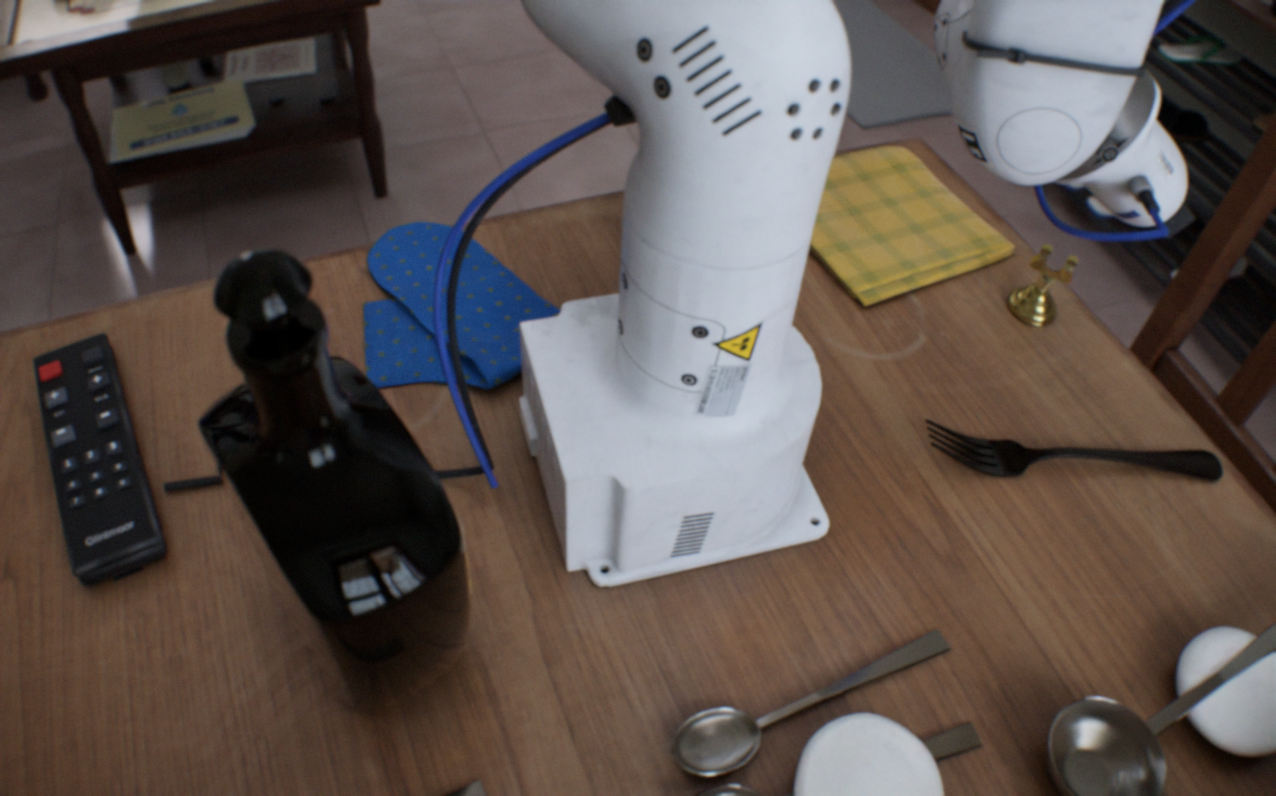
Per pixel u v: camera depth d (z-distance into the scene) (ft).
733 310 1.257
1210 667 1.397
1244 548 1.641
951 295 2.071
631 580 1.537
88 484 1.526
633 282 1.304
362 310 1.937
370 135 5.779
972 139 1.360
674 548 1.517
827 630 1.502
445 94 7.093
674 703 1.406
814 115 1.047
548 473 1.523
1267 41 5.409
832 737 1.314
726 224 1.145
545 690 1.409
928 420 1.717
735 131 1.041
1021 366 1.933
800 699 1.399
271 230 5.910
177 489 1.610
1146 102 1.420
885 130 7.090
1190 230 6.135
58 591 1.454
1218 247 2.572
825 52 1.009
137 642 1.408
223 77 6.183
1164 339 2.819
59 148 6.480
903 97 7.414
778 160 1.078
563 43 1.215
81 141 5.016
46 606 1.434
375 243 2.074
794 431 1.452
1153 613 1.542
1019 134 1.293
